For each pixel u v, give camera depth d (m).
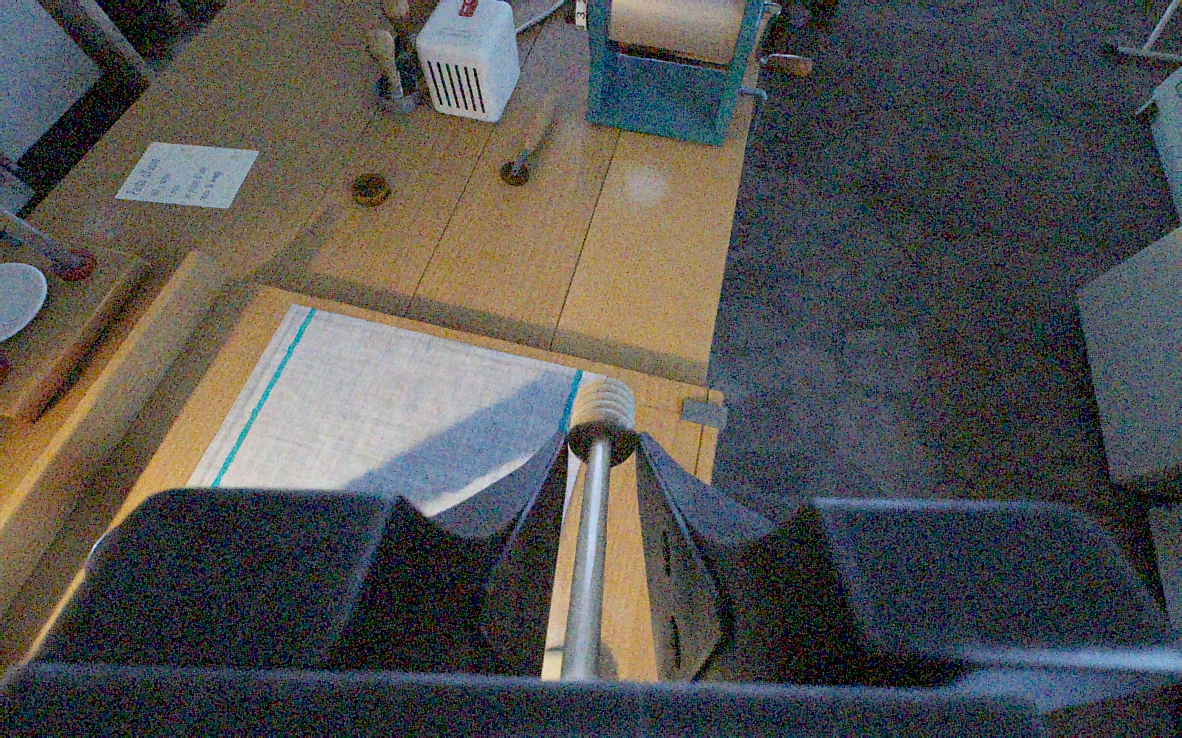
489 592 0.060
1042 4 2.118
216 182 0.626
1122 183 1.692
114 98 1.835
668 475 0.102
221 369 0.494
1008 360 1.411
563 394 0.481
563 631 0.397
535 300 0.553
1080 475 1.274
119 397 0.451
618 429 0.142
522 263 0.574
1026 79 1.918
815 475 1.276
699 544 0.069
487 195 0.618
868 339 1.440
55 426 0.492
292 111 0.681
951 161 1.737
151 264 0.574
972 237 1.597
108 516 0.434
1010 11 2.097
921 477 1.272
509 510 0.082
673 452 0.458
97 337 0.531
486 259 0.577
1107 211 1.640
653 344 0.530
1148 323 1.220
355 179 0.613
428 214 0.605
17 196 1.610
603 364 0.496
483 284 0.562
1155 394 1.164
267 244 0.586
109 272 0.543
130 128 0.668
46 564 0.418
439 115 0.678
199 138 0.660
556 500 0.123
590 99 0.647
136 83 1.802
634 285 0.561
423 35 0.588
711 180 0.628
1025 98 1.870
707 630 0.062
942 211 1.643
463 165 0.639
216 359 0.498
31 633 0.396
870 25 2.058
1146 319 1.227
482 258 0.577
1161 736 1.043
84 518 0.434
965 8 2.109
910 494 1.254
